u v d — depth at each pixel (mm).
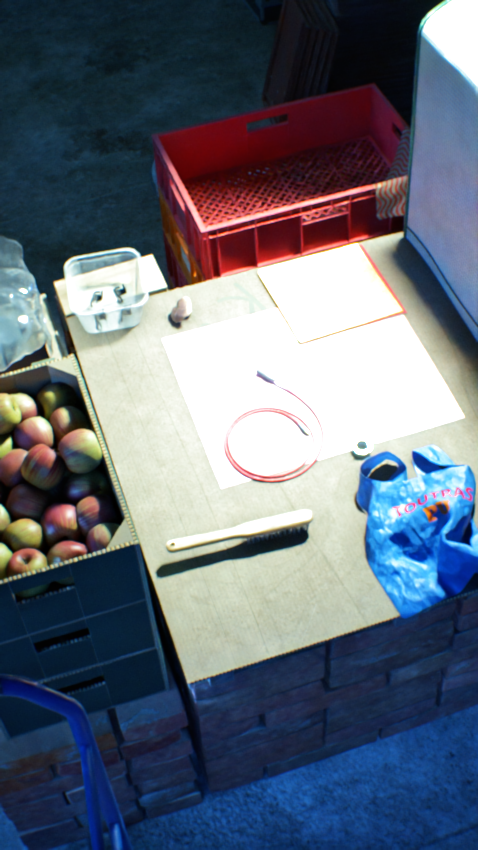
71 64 4115
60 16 4349
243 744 2189
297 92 3612
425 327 2395
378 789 2337
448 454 2178
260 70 4033
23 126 3875
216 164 2901
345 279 2487
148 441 2227
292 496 2130
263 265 2678
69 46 4199
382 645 2060
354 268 2508
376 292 2457
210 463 2187
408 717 2372
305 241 2681
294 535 2075
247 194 2859
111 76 4049
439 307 2431
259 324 2416
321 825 2292
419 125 2319
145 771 2129
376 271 2505
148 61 4102
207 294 2482
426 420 2233
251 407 2271
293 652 1982
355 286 2471
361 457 2182
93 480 1763
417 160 2385
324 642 1994
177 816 2316
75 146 3784
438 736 2407
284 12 3635
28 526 1710
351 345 2368
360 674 2122
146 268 2545
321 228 2667
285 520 2053
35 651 1785
